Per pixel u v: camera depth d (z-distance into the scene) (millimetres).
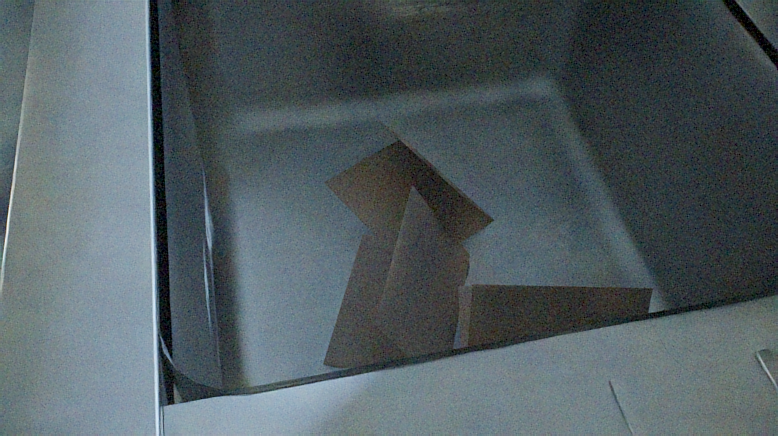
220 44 794
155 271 397
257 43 804
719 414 362
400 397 361
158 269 402
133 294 387
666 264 735
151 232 412
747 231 601
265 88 856
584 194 835
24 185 429
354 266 762
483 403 361
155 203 427
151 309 381
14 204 420
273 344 703
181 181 576
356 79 876
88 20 526
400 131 887
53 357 362
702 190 655
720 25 596
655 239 748
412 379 367
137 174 438
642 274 761
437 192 827
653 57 701
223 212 792
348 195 819
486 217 809
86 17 528
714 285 659
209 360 581
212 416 351
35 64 495
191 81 791
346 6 792
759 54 556
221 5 757
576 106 884
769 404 366
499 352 378
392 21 821
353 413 355
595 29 808
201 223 687
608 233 799
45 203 422
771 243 574
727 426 358
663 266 741
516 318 648
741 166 596
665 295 735
